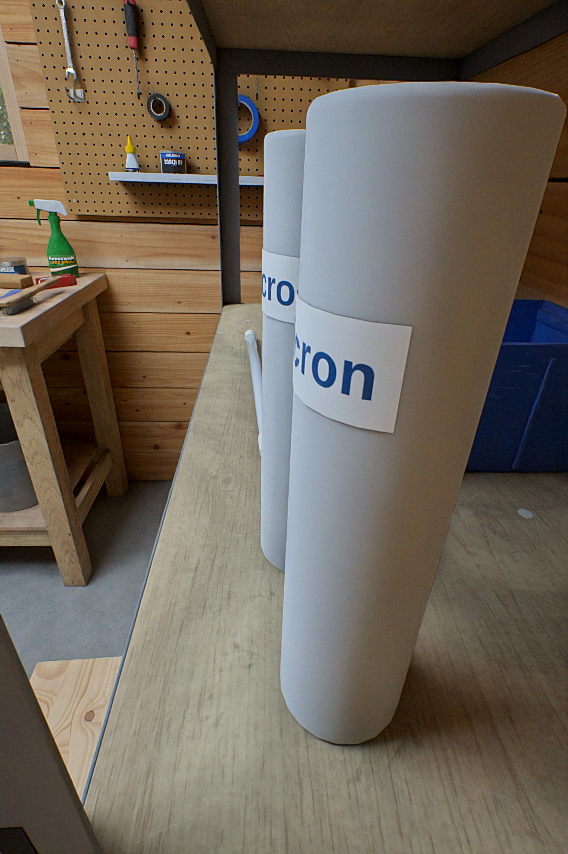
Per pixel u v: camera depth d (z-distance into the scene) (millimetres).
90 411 1646
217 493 367
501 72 633
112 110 1268
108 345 1636
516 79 596
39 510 1386
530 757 204
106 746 203
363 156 96
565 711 222
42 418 1141
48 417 1173
